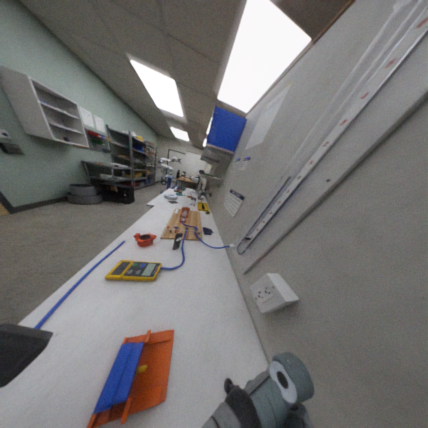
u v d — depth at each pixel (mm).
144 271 378
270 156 449
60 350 215
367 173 186
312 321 207
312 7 650
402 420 119
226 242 656
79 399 178
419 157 145
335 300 186
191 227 759
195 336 276
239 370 243
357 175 196
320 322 197
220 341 278
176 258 493
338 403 159
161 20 887
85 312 270
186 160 3606
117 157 2679
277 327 265
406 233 141
